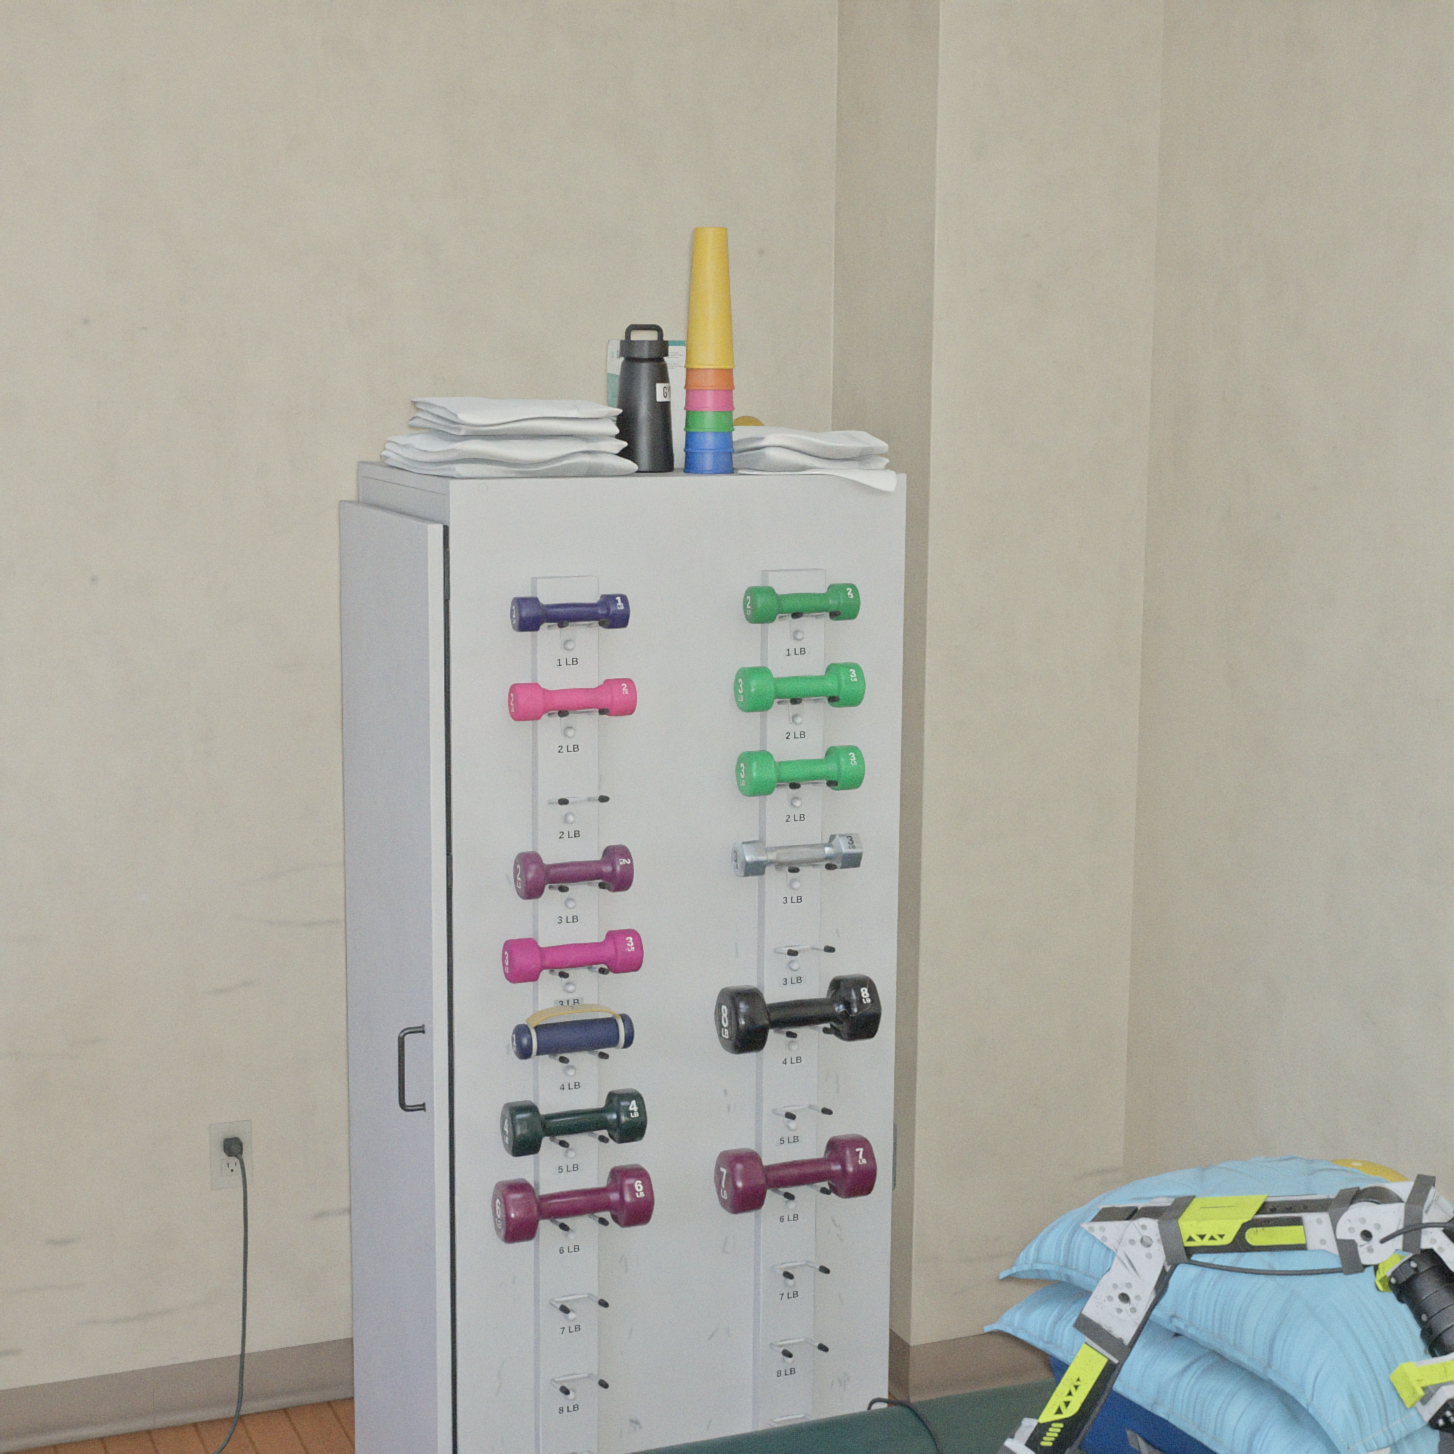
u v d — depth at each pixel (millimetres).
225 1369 4033
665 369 3090
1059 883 4079
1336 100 3506
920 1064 4027
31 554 3721
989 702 3975
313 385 3850
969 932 4025
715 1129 3154
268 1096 3996
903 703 4002
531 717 2914
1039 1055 4115
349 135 3813
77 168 3663
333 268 3834
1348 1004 3591
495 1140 3037
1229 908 3869
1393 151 3393
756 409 4149
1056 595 3993
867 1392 3304
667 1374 3181
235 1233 4009
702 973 3114
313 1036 4010
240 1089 3975
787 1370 3221
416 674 2971
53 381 3695
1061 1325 2697
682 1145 3139
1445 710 3352
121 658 3797
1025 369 3909
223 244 3763
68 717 3779
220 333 3781
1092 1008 4142
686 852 3079
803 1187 3183
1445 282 3305
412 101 3843
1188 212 3874
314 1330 4088
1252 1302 2463
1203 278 3845
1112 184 3920
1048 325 3913
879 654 3143
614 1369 3150
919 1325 4102
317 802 3954
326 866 3975
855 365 4106
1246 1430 2427
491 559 2922
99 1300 3937
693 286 3060
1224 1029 3900
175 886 3884
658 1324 3165
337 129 3804
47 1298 3903
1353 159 3477
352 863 3341
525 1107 2986
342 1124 4052
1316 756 3633
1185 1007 4003
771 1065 3144
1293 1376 2393
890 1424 2891
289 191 3790
